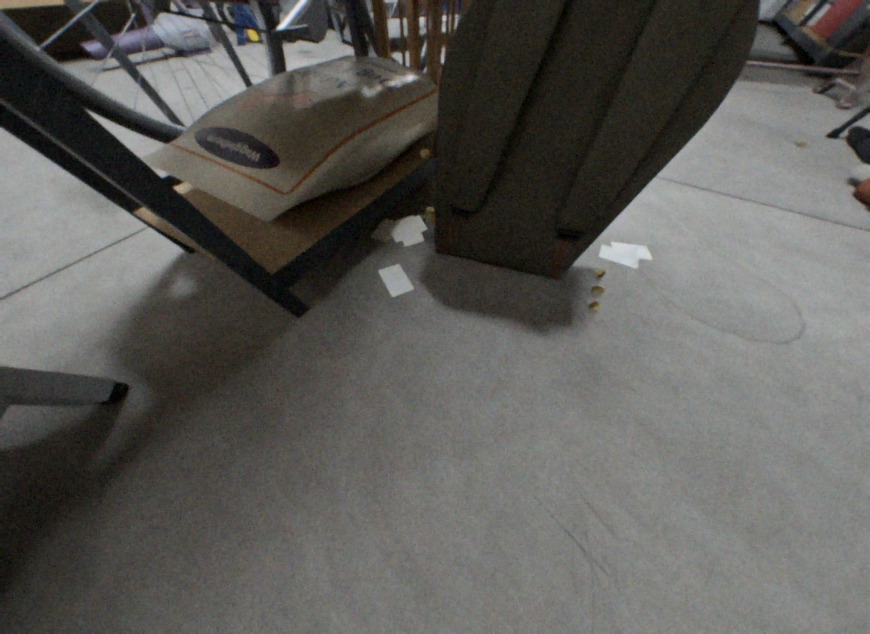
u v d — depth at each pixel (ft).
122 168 0.593
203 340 1.345
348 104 1.268
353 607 0.818
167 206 0.696
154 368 1.253
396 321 1.438
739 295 1.602
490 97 0.790
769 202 2.215
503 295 1.562
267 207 1.094
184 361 1.277
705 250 1.838
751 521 0.963
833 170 2.575
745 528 0.951
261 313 1.449
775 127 3.190
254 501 0.966
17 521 0.919
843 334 1.452
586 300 1.553
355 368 1.275
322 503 0.967
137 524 0.921
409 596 0.834
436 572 0.867
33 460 1.025
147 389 1.194
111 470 1.012
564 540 0.921
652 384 1.260
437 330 1.410
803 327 1.474
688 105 0.721
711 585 0.863
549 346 1.368
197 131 1.286
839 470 1.066
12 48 0.423
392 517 0.948
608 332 1.426
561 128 0.859
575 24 0.646
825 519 0.972
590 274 1.678
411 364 1.293
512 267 1.633
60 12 4.291
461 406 1.181
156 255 1.693
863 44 4.232
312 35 2.470
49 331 1.356
